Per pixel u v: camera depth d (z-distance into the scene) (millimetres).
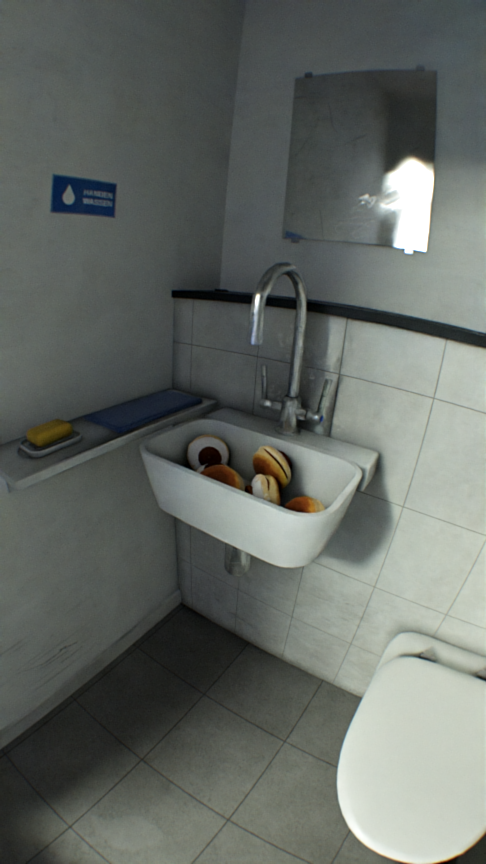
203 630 1287
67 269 635
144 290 825
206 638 1255
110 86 501
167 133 675
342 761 519
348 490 604
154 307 871
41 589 808
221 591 1227
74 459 614
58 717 880
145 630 1238
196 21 538
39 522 764
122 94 532
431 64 501
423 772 474
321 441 780
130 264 761
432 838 355
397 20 467
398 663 715
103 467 894
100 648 1061
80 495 853
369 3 467
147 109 599
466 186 611
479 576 716
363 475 702
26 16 275
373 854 570
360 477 648
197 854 577
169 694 1029
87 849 535
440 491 713
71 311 681
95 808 649
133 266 770
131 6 401
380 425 741
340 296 878
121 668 1092
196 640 1242
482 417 619
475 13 360
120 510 991
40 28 313
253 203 898
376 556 850
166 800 710
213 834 634
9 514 688
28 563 759
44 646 849
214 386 941
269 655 1207
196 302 880
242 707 1012
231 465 849
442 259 711
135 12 418
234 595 1196
